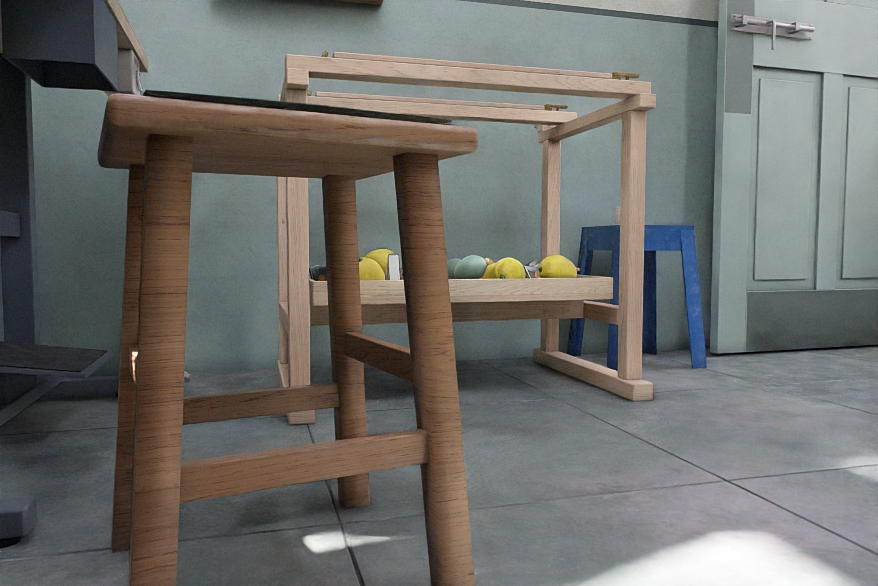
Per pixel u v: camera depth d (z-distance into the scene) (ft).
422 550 2.505
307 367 4.383
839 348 7.521
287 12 6.081
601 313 5.366
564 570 2.351
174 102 1.656
